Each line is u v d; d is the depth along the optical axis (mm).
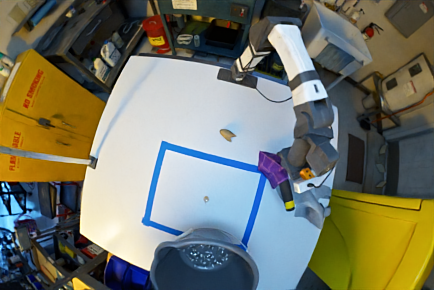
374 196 479
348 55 734
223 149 644
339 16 761
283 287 519
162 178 616
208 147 644
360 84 1487
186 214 592
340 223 633
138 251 547
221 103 680
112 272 683
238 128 662
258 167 612
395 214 299
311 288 1090
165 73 704
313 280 1118
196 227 583
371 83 1346
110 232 556
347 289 299
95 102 1182
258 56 403
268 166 548
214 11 871
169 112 667
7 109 296
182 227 581
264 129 664
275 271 542
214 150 642
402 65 729
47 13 421
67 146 937
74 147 1028
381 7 411
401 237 211
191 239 362
